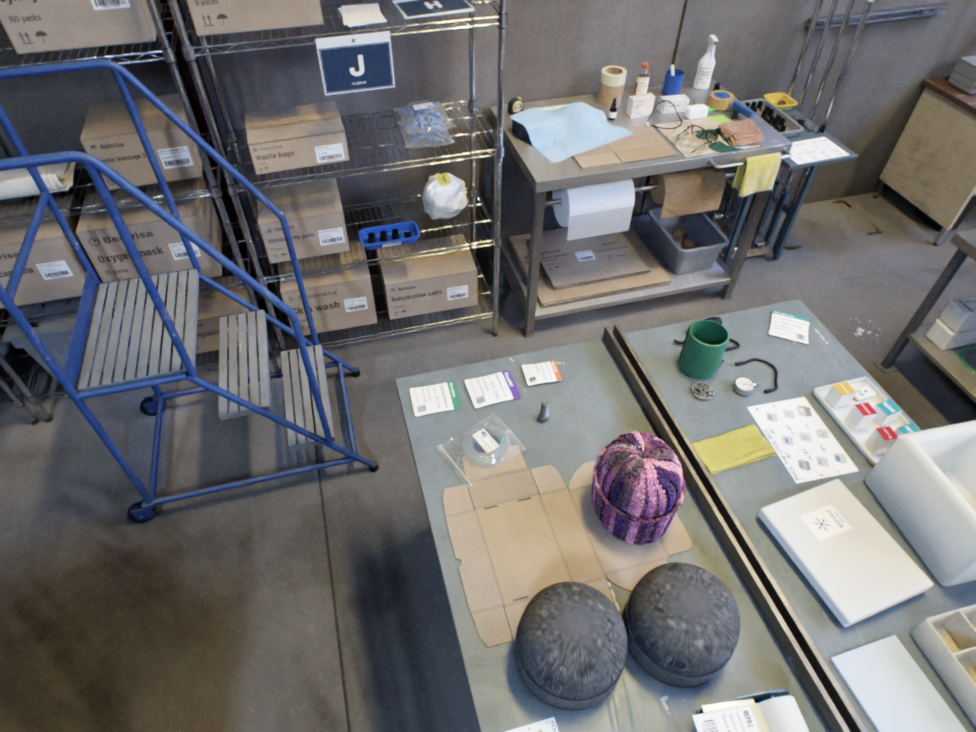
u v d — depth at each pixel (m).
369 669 2.166
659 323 3.324
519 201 3.495
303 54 2.684
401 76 2.854
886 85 3.583
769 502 1.619
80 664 2.183
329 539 2.496
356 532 2.516
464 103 3.019
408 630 2.255
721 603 1.275
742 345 2.002
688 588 1.290
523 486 1.652
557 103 3.071
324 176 3.097
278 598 2.336
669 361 1.957
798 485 1.653
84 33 1.950
